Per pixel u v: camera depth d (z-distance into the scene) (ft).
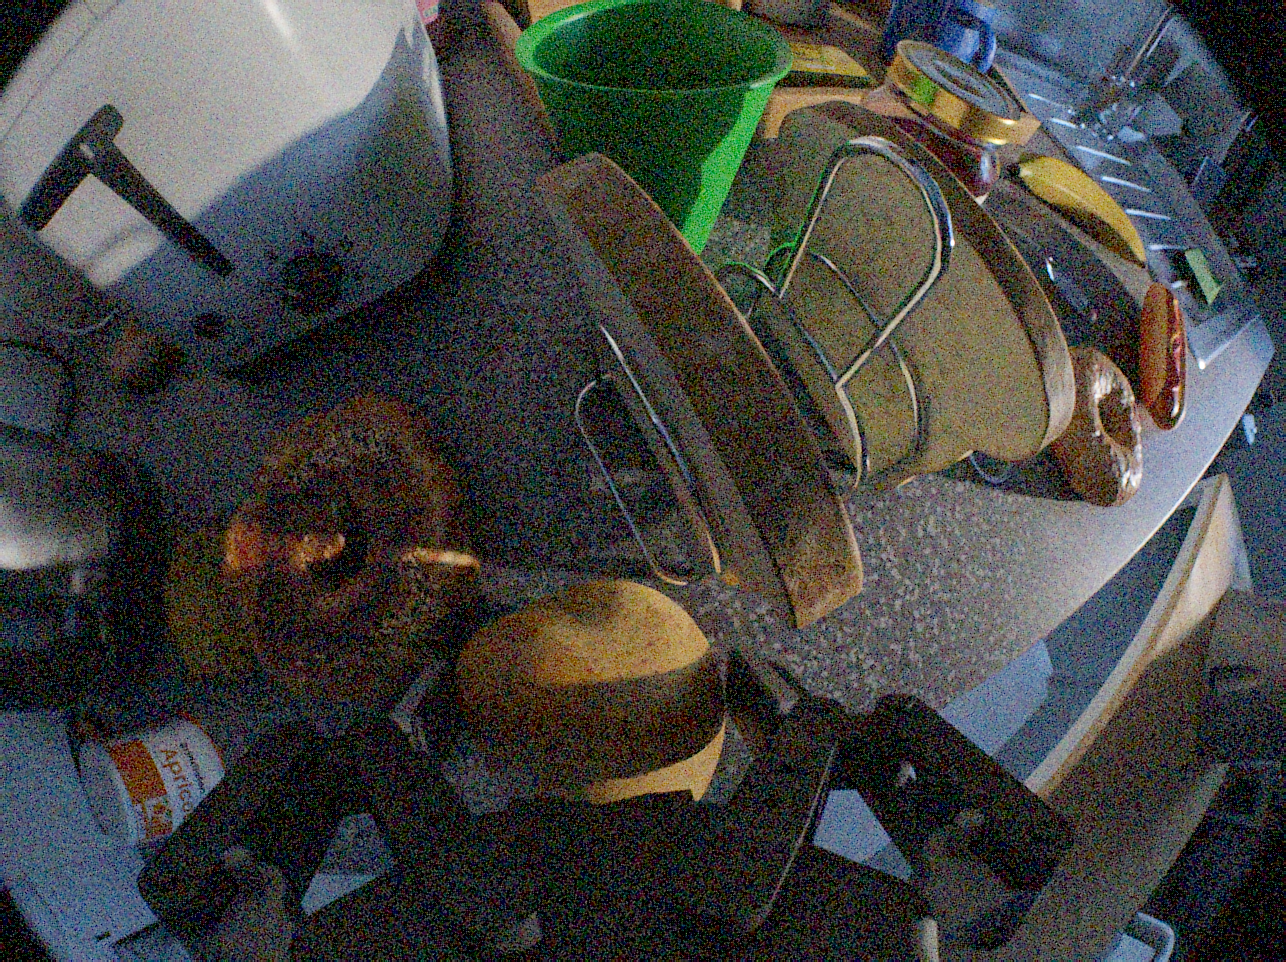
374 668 0.439
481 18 0.871
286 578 0.445
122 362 0.580
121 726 0.509
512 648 0.358
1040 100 0.840
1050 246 0.651
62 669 0.242
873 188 0.271
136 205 0.243
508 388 0.607
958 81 0.336
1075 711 2.936
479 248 0.662
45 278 0.586
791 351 0.566
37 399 0.613
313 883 2.886
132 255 0.290
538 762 0.333
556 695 0.337
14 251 0.409
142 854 2.756
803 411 0.586
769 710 0.322
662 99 0.295
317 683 0.426
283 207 0.365
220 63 0.179
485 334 0.627
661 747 0.343
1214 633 0.747
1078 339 0.602
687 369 0.201
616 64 0.428
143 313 0.375
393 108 0.384
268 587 0.440
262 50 0.197
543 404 0.600
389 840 0.196
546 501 0.574
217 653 0.507
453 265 0.657
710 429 0.198
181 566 0.536
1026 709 2.309
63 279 0.676
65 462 0.395
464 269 0.654
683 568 0.551
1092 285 0.631
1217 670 0.684
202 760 0.470
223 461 0.609
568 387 0.604
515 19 0.827
